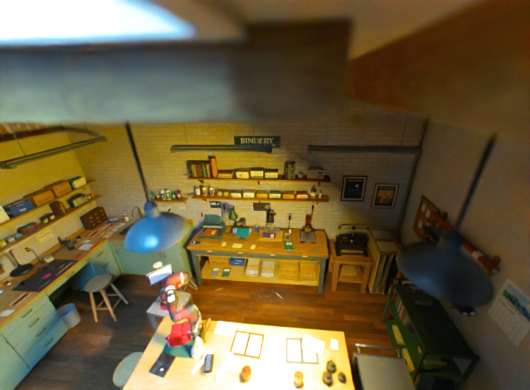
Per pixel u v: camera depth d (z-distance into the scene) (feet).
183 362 6.541
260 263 13.156
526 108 0.944
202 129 10.970
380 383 6.149
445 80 1.448
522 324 5.625
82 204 12.209
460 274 3.197
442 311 8.009
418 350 7.809
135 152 4.013
